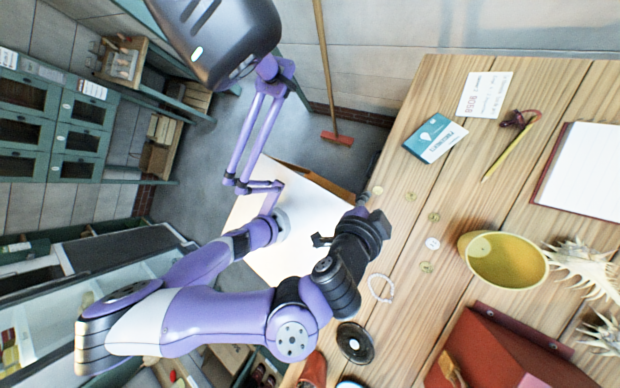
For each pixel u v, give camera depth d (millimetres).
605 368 246
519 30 372
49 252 1276
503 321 289
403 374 350
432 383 312
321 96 1059
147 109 2002
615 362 243
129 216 2260
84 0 984
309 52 698
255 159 275
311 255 525
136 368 1152
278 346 116
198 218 1986
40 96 1357
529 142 288
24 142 1191
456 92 333
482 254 304
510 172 296
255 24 100
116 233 1716
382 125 1146
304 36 624
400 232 363
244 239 378
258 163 631
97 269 1224
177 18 98
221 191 1840
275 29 107
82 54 1464
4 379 680
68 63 1420
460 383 266
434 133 324
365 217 214
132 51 1180
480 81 316
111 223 2092
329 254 159
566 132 267
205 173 1967
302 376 368
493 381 227
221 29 101
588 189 251
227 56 110
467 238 276
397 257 364
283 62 221
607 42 339
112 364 135
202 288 162
